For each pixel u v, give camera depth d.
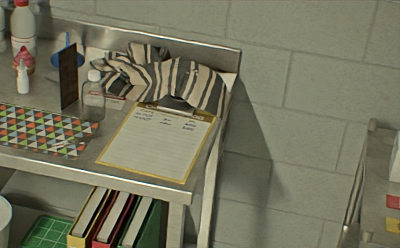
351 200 2.216
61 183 2.602
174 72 1.978
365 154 1.978
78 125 1.890
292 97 2.206
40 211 2.647
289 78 2.172
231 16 2.102
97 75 1.849
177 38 2.164
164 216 2.583
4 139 1.813
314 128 2.250
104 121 1.919
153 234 2.314
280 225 2.492
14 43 2.117
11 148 1.789
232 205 2.489
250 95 2.234
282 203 2.438
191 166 1.788
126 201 2.275
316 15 2.044
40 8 2.223
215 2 2.088
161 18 2.154
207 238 2.515
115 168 1.760
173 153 1.824
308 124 2.246
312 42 2.092
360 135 2.228
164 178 1.740
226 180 2.435
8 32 2.271
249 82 2.209
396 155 1.835
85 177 1.752
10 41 2.225
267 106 2.242
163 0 2.120
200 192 2.487
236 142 2.341
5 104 1.940
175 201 1.733
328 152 2.287
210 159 2.325
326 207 2.407
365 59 2.086
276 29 2.094
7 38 2.239
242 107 2.264
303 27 2.073
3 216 2.403
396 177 1.871
